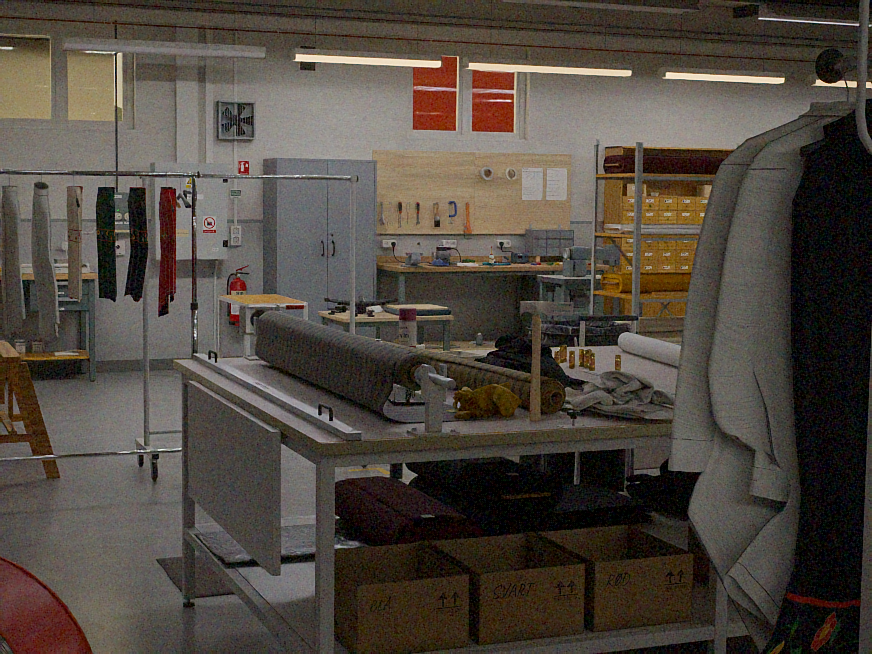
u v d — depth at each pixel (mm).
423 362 3802
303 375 4563
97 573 5667
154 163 11708
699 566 4517
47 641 2893
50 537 6243
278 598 4296
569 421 3932
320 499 3596
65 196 11648
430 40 12633
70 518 6608
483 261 13031
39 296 6889
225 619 5080
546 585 3927
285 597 4307
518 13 12992
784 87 14124
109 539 6220
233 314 12105
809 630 2288
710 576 4090
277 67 12206
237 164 12153
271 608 4194
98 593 5387
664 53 13518
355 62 11579
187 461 5171
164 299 7006
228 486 4345
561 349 5284
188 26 11835
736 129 13961
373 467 7920
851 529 2297
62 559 5875
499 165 13020
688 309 2344
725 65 13850
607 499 5430
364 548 4121
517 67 12092
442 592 3811
